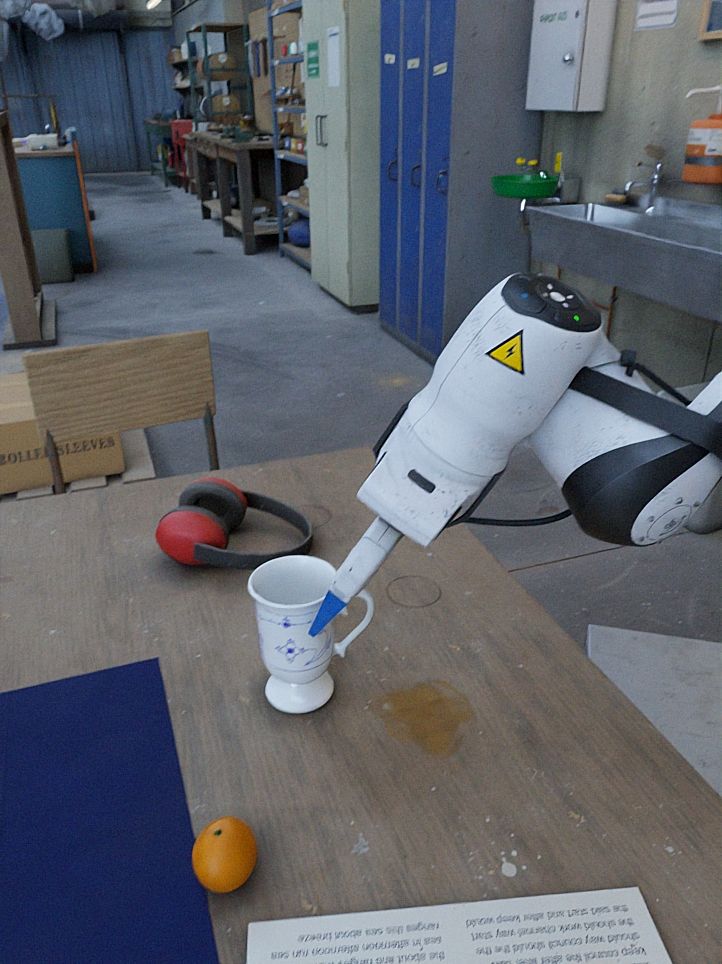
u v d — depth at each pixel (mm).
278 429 3249
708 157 2406
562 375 509
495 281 3723
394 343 4336
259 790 665
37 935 551
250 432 3223
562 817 638
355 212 4608
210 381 1707
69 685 783
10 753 703
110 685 783
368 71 4292
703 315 2232
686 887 581
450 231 3534
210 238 7479
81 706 756
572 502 547
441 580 947
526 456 2991
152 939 548
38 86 12797
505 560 2333
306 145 5630
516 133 3440
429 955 529
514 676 791
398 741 714
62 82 12888
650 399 518
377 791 663
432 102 3474
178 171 11316
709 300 2195
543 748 705
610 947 533
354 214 4611
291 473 1215
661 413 512
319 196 5059
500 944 535
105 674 798
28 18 11350
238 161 6364
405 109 3755
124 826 632
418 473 548
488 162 3454
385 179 4133
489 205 3544
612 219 2955
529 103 3278
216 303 5186
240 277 5903
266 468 1232
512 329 495
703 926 554
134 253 6817
